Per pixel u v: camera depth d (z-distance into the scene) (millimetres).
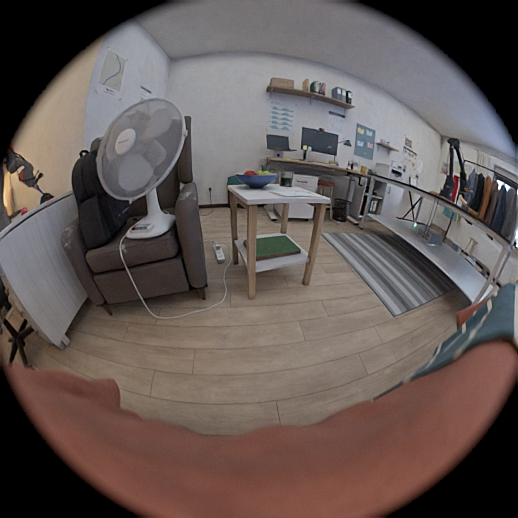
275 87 1378
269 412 457
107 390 203
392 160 2168
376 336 717
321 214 790
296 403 485
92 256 498
